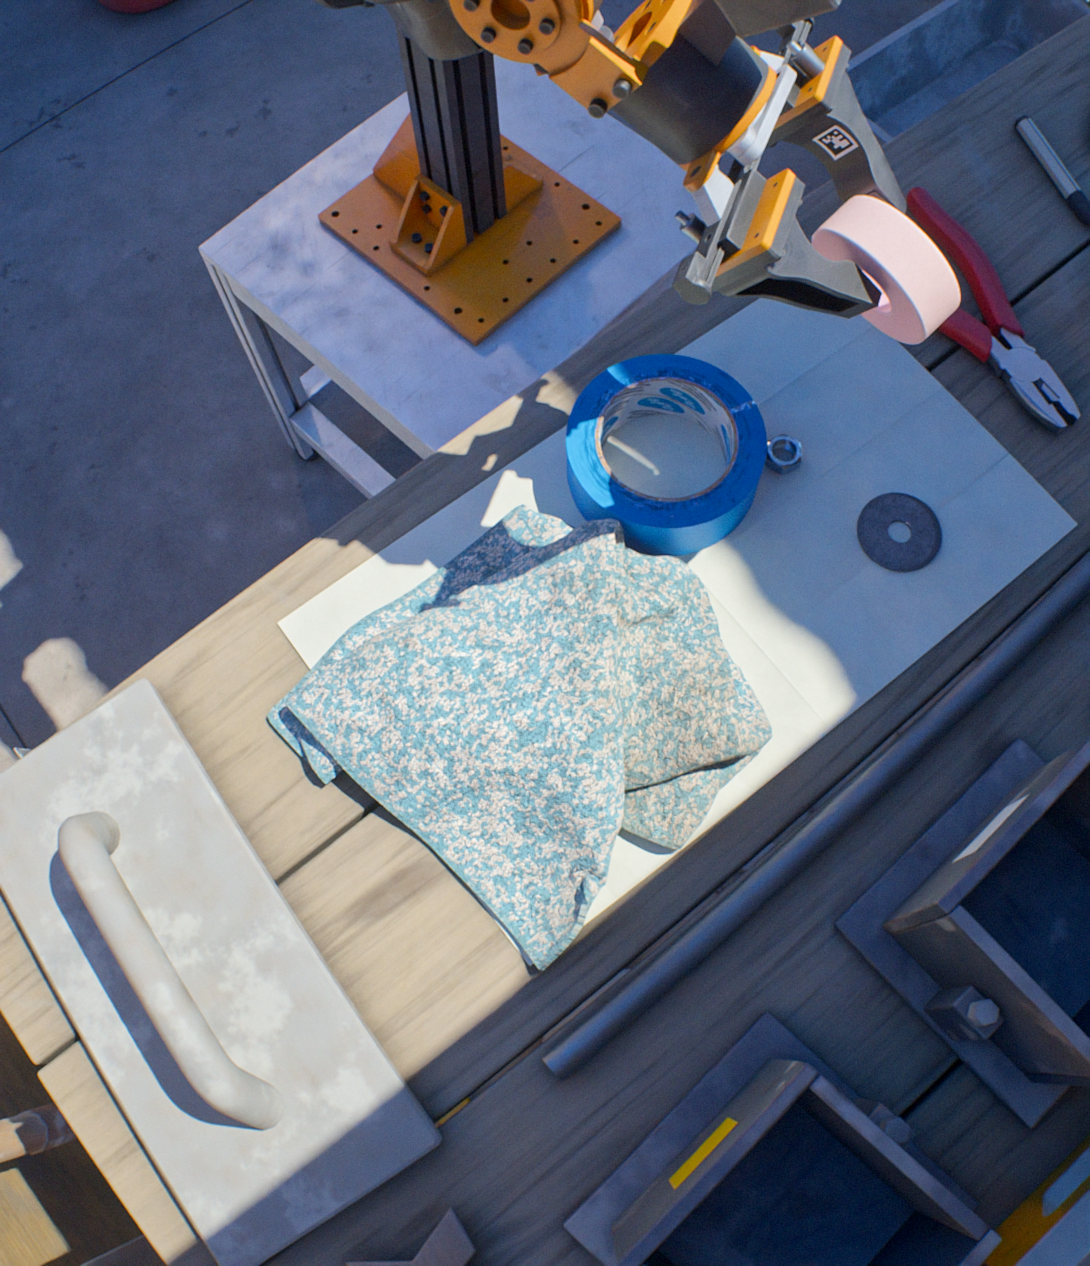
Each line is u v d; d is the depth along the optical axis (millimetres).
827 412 691
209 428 1669
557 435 688
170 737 611
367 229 1198
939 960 537
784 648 640
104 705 618
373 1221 539
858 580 653
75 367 1714
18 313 1754
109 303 1755
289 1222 524
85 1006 561
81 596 1579
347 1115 543
